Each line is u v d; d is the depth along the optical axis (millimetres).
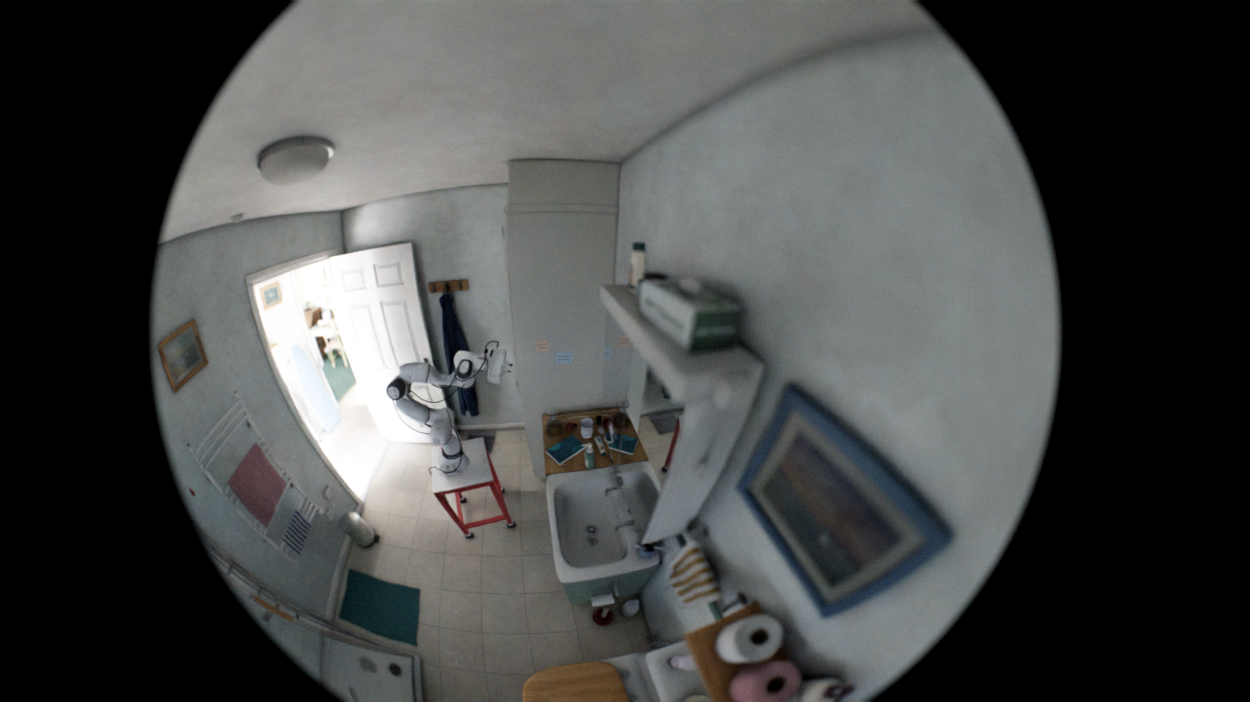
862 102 141
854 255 237
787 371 374
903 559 89
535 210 1193
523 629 850
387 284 1573
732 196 468
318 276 2989
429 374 1141
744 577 387
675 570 583
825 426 274
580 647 779
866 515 176
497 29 199
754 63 248
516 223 1208
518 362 1517
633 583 920
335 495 1048
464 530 1339
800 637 167
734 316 435
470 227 1779
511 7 155
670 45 256
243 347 495
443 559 1185
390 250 1476
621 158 1086
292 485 655
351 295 1492
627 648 778
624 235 1214
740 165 423
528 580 1193
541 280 1357
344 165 554
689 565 506
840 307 270
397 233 1621
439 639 612
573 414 1709
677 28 208
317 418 1830
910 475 137
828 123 210
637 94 458
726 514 504
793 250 343
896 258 176
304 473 815
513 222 1202
